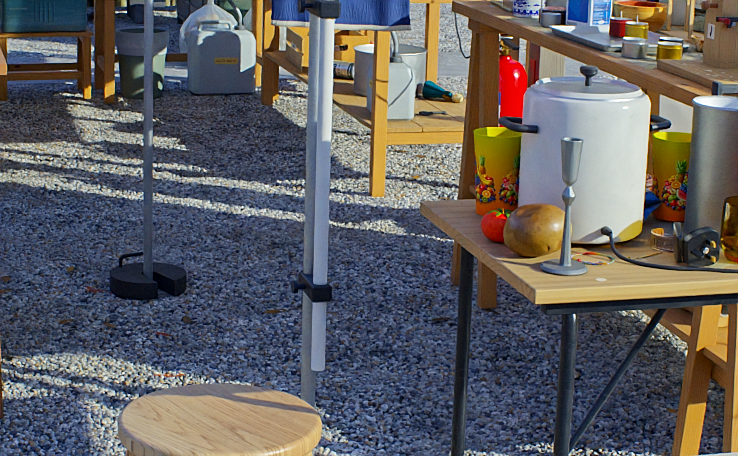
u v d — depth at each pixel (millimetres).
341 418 3623
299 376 3870
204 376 3851
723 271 2248
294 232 5183
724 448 3107
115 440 3440
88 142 6424
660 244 2350
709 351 3196
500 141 2475
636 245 2379
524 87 5088
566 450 2249
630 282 2189
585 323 4340
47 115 6929
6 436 3440
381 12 4465
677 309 3457
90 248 4936
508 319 4358
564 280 2189
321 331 2634
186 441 2261
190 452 2222
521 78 5065
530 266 2251
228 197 5592
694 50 3683
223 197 5587
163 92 7543
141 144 6416
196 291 4524
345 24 4448
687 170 2484
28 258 4788
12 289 4470
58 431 3477
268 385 3808
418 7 11064
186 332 4176
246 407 2403
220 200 5550
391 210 5484
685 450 3298
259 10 7707
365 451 3456
